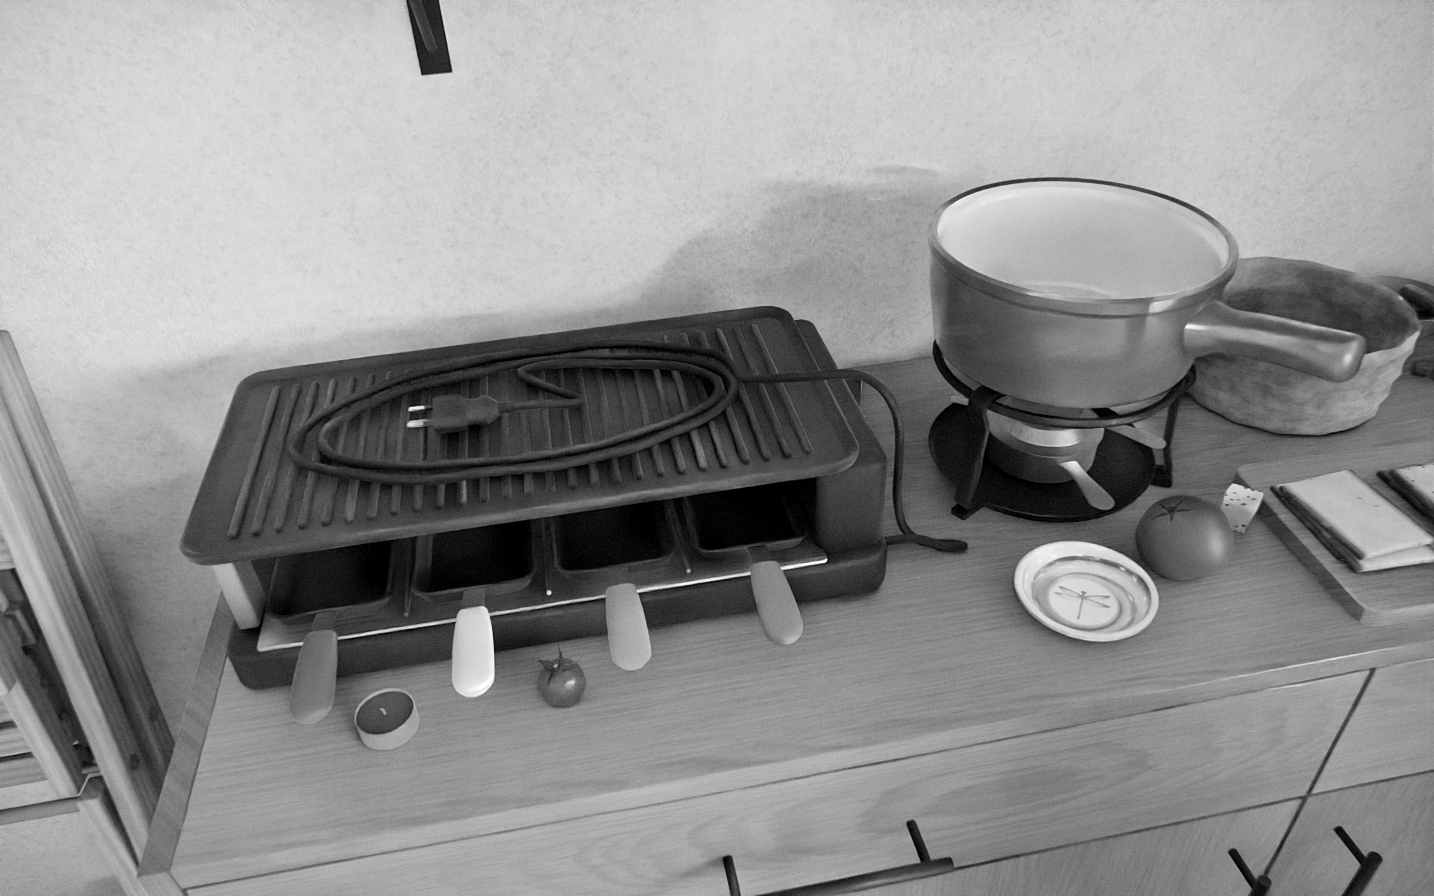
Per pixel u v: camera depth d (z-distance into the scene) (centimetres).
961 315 71.5
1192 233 75.6
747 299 94.2
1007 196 81.2
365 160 80.3
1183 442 86.9
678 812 63.4
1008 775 67.8
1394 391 91.7
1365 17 88.9
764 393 73.9
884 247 93.6
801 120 85.0
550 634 69.4
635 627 63.6
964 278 69.2
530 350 79.1
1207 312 67.0
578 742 64.1
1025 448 80.2
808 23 80.4
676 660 69.3
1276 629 69.2
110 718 90.6
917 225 92.9
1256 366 83.9
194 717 66.9
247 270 83.7
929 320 99.3
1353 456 81.8
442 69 77.0
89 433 89.7
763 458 67.9
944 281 72.3
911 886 74.2
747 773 62.3
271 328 87.1
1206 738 69.8
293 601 69.6
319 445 69.9
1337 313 94.4
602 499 64.4
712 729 64.5
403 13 74.5
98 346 85.1
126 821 93.9
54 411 87.8
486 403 71.3
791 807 65.3
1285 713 69.8
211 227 81.1
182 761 64.0
